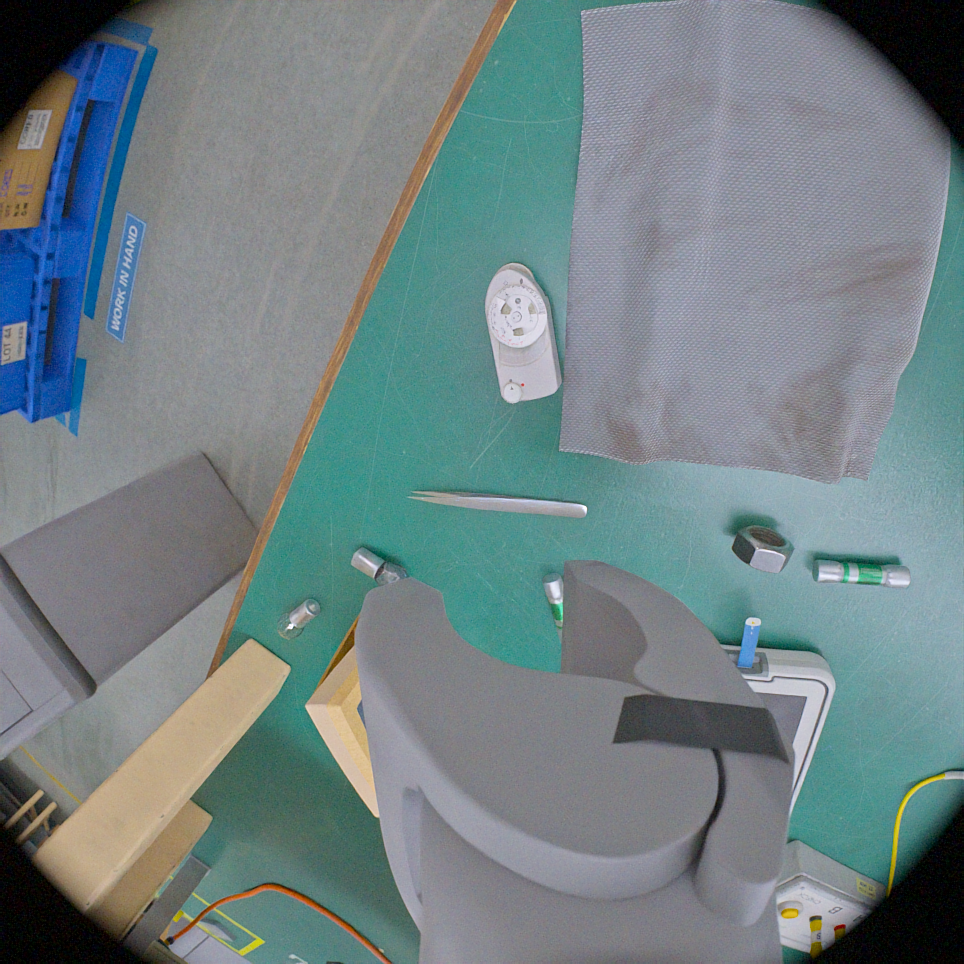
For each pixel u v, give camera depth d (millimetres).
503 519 341
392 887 592
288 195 1061
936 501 255
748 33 202
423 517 360
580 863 69
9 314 1186
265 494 1405
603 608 148
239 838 674
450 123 259
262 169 1055
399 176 981
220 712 401
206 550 1288
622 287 264
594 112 237
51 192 1078
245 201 1094
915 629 284
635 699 99
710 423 277
